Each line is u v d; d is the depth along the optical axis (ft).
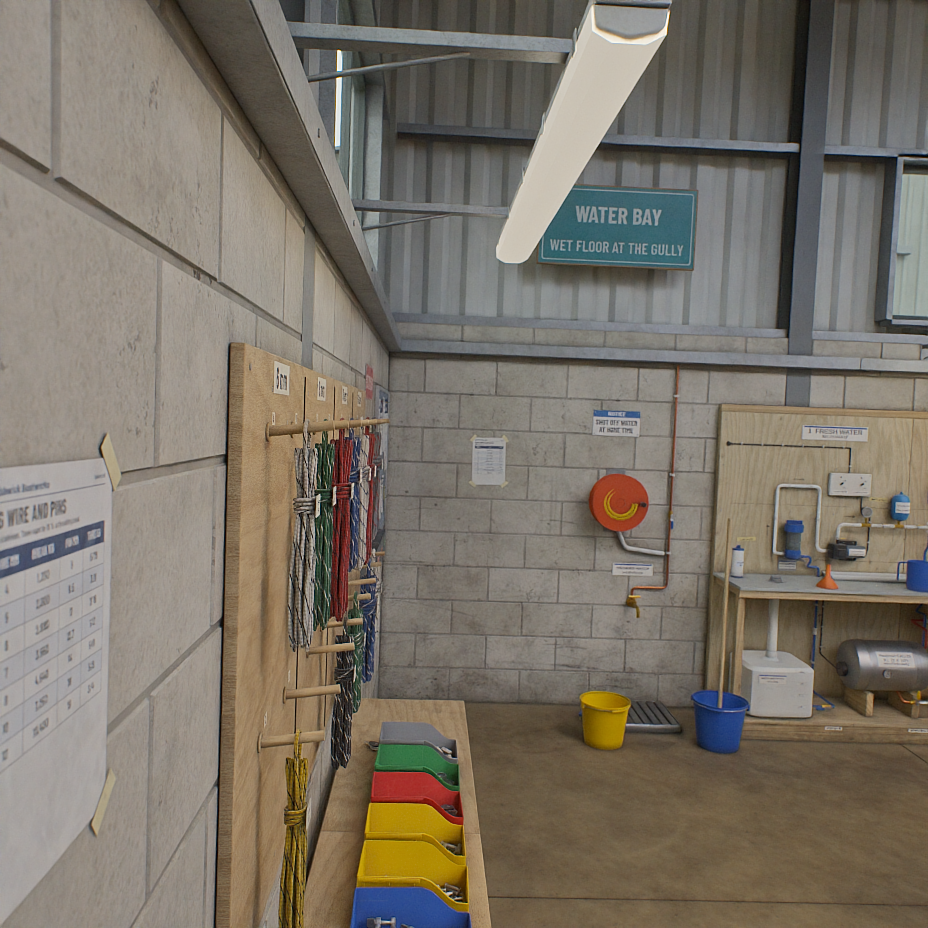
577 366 17.099
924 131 17.727
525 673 17.420
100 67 2.139
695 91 17.555
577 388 17.123
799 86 17.513
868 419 17.188
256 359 3.796
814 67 16.953
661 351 16.898
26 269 1.790
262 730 4.278
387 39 4.086
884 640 16.794
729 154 17.560
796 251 17.152
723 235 17.760
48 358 1.904
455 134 16.856
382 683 17.308
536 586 17.325
